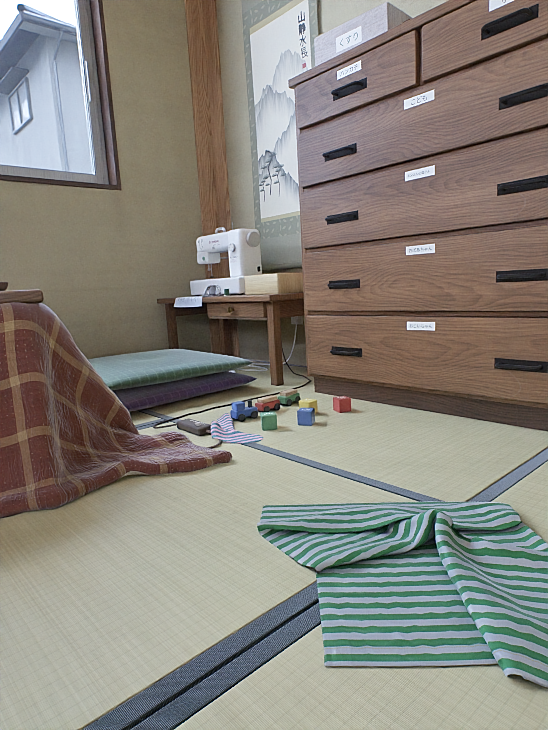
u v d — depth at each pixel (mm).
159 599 612
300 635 537
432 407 1383
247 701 455
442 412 1362
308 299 1624
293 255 2220
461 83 1156
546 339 1102
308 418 1315
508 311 1171
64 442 1018
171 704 456
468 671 475
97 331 2217
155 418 1487
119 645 536
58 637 554
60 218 2071
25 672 505
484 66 1113
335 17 1880
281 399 1544
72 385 1080
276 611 578
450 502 824
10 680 496
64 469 977
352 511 784
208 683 478
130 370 1593
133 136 2252
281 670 489
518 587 594
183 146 2426
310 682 473
